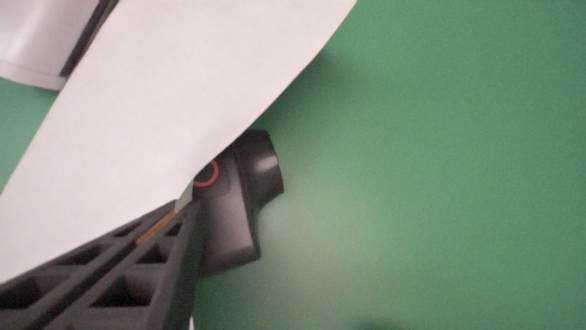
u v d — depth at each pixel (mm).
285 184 207
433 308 201
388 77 233
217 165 150
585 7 272
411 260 206
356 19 240
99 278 64
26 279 60
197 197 146
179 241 76
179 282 61
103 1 181
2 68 144
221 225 144
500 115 238
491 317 205
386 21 243
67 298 55
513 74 248
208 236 142
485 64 246
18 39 147
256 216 160
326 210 206
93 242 76
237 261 144
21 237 148
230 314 186
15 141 191
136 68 155
